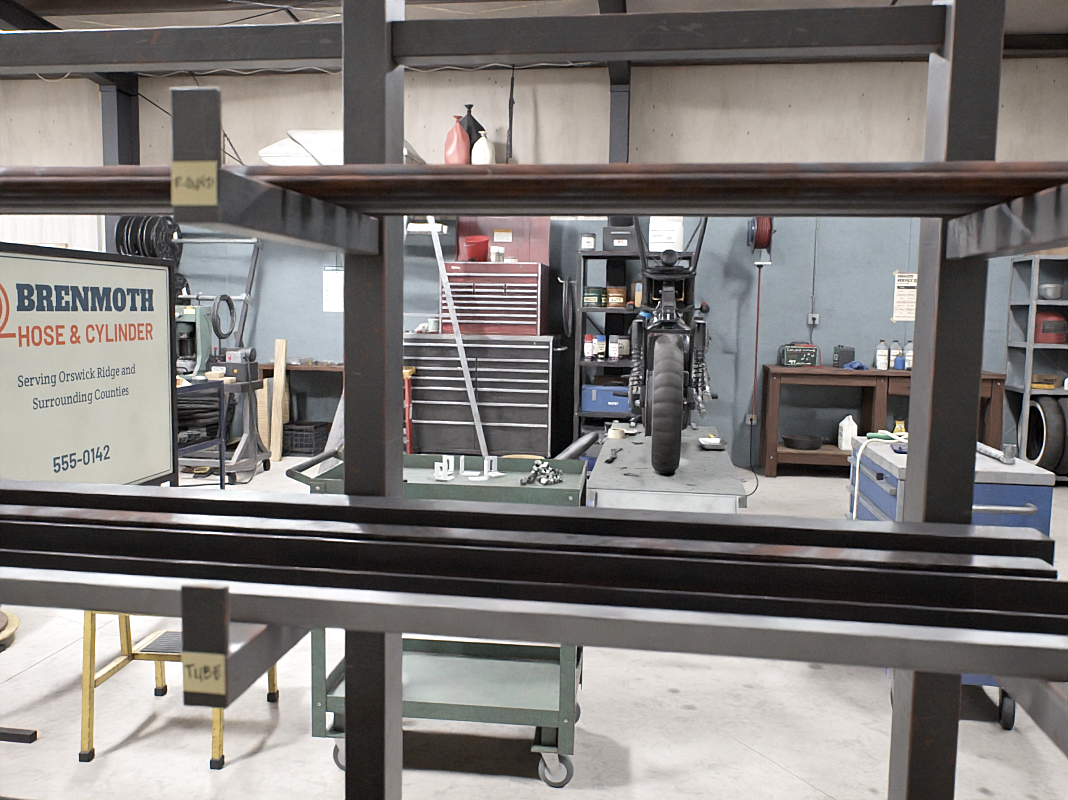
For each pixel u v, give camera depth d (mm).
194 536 865
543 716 2414
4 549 896
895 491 2834
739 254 7544
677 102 7608
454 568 829
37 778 2473
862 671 3312
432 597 721
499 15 6953
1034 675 640
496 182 698
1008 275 7255
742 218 7514
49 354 3051
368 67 960
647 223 7631
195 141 620
